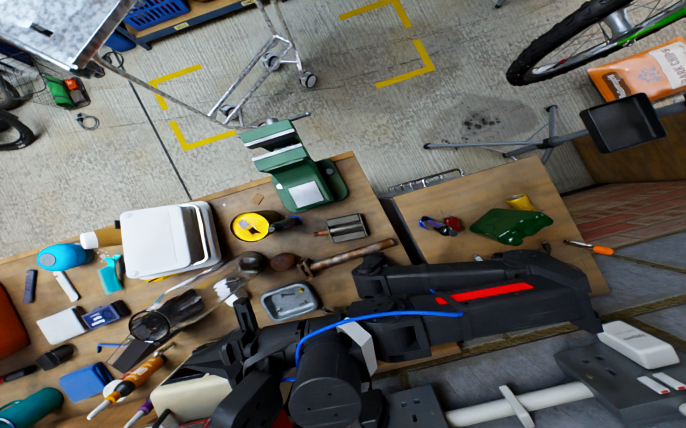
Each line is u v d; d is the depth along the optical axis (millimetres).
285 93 1412
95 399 544
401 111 1375
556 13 1317
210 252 463
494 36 1338
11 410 488
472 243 459
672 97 1291
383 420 301
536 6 1322
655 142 986
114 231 445
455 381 363
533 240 453
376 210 499
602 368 293
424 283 343
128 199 1482
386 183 1388
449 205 460
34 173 1515
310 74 1301
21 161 1518
